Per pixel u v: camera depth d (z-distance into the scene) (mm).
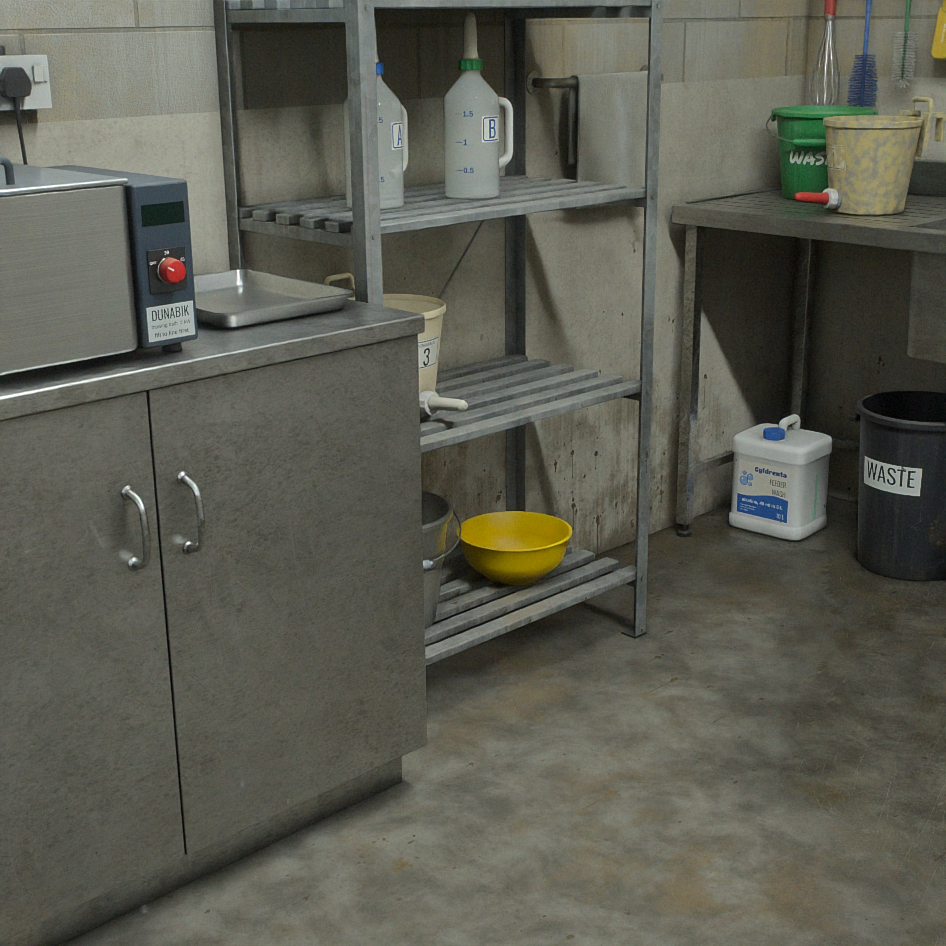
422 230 3149
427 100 3079
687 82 3667
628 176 3486
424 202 2823
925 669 3138
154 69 2614
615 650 3249
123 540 2076
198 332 2257
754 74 3854
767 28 3850
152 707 2176
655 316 3782
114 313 2026
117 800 2167
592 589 3175
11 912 2079
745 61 3815
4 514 1936
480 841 2505
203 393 2118
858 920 2276
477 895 2351
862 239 3309
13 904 2079
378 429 2374
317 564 2345
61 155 2524
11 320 1920
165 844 2250
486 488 3470
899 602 3495
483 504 3475
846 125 3388
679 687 3068
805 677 3107
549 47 3299
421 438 2750
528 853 2467
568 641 3299
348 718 2470
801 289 4112
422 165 3109
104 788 2146
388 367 2360
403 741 2578
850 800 2622
